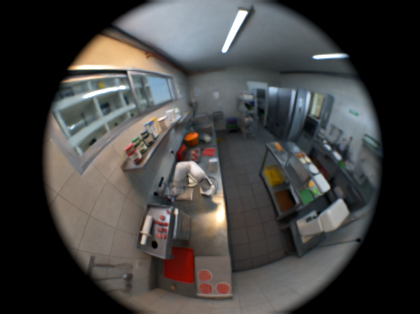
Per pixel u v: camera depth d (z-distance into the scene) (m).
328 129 1.141
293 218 1.143
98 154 0.283
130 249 0.296
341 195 0.701
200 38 0.574
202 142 1.808
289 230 0.935
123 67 0.301
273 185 1.548
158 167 0.961
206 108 3.354
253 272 0.575
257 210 1.491
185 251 0.546
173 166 1.286
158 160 0.978
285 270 0.345
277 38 0.360
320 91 0.957
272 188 1.530
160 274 0.338
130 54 0.287
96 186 0.243
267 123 3.600
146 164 0.492
